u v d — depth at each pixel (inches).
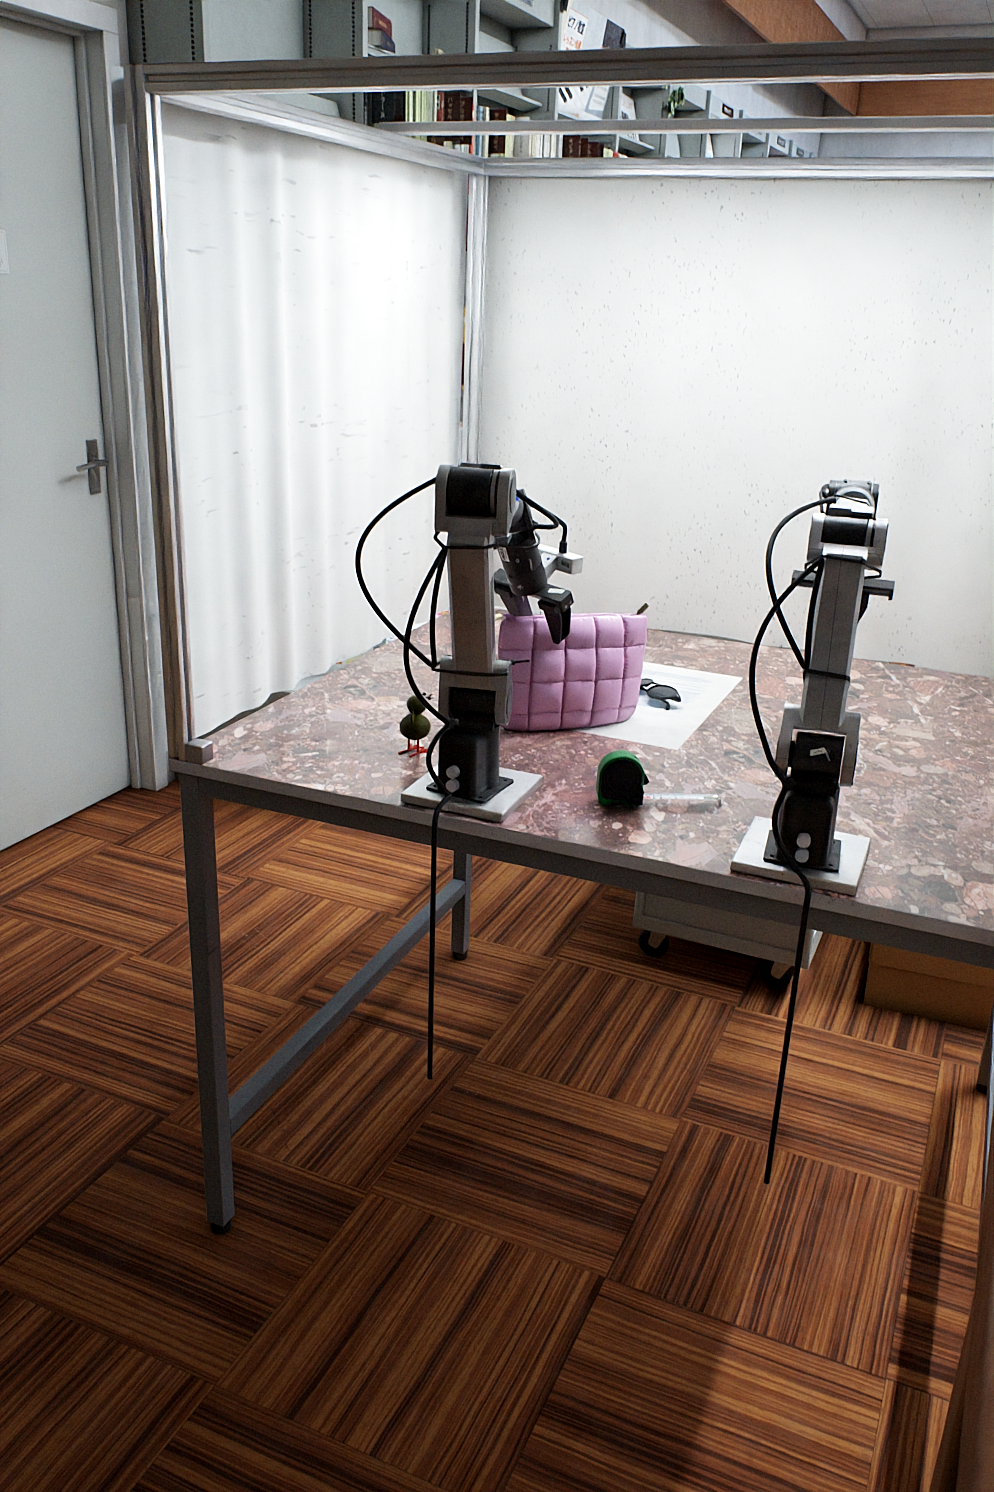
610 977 112.39
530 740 73.17
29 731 132.12
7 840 132.00
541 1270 78.55
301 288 73.85
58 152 121.58
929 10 375.30
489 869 132.26
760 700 82.09
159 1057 98.35
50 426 127.08
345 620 86.16
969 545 86.98
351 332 79.96
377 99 148.01
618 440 94.79
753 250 86.79
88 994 106.51
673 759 71.08
